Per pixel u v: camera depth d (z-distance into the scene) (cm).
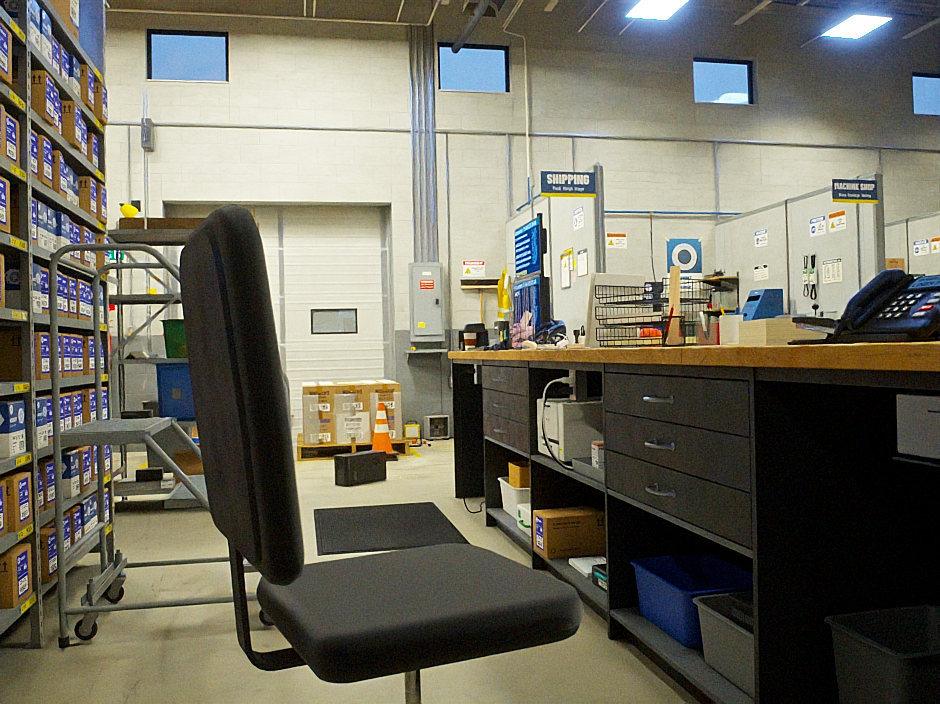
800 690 181.5
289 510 106.7
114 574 305.3
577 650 259.5
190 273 126.7
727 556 277.5
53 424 268.6
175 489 298.8
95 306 326.5
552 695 225.9
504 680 237.3
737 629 197.8
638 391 241.4
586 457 308.5
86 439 271.4
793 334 182.2
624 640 267.2
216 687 236.1
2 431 252.9
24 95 273.1
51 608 313.7
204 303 118.5
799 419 181.8
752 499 180.9
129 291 840.4
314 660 111.7
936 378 127.4
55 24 319.9
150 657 260.7
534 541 351.9
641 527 271.0
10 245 255.0
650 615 253.9
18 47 272.7
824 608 182.9
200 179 856.0
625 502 269.9
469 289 915.0
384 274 924.5
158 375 507.5
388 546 403.0
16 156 266.7
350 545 406.9
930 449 130.2
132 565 328.7
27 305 272.9
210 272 111.1
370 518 472.4
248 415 105.6
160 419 323.9
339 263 914.3
